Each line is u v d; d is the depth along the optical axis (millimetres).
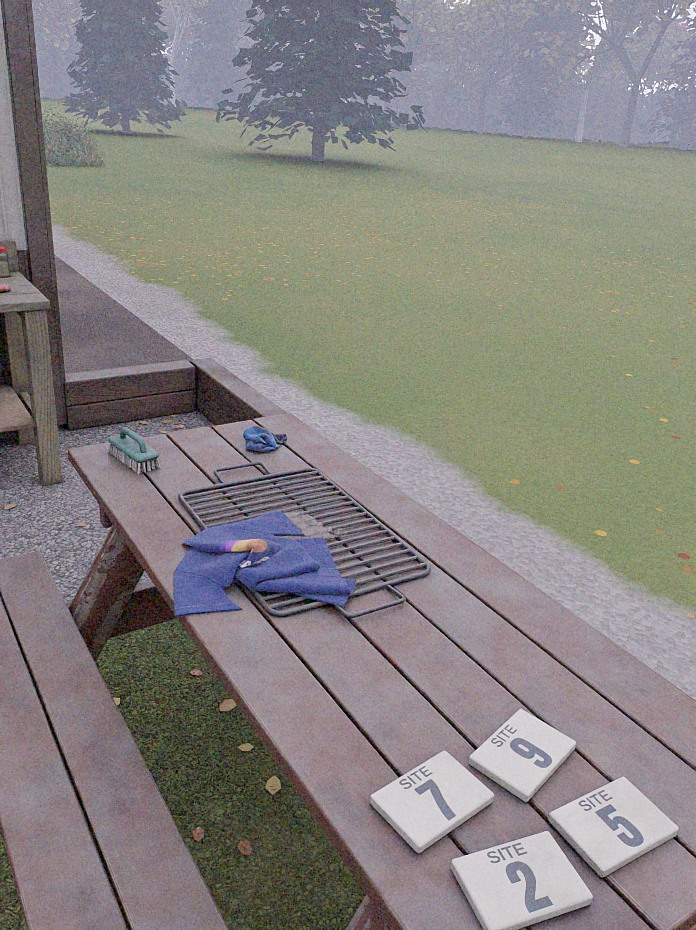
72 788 1542
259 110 23146
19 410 3577
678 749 1322
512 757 1256
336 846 1134
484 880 1053
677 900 1065
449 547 1875
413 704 1378
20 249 3719
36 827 1454
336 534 1874
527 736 1301
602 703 1414
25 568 2215
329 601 1612
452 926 1009
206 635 1512
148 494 2015
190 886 1368
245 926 1760
